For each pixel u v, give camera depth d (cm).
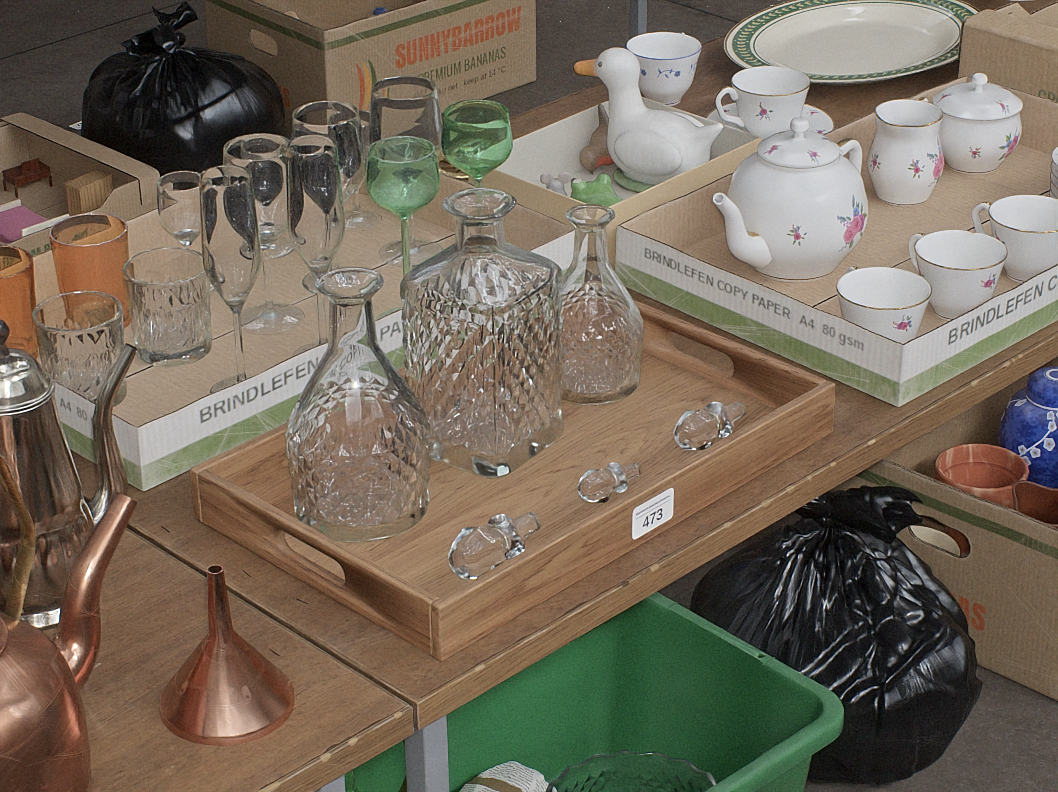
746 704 268.5
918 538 303.6
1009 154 258.7
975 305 227.7
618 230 236.2
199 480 198.7
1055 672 295.7
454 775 272.3
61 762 163.4
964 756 288.2
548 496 202.8
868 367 217.3
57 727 163.0
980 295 227.0
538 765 281.7
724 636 269.0
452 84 464.7
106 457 188.8
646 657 278.3
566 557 190.1
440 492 203.6
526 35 473.4
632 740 283.8
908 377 215.6
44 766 161.9
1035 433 328.4
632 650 279.9
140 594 191.8
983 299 227.6
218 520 198.8
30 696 161.6
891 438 213.3
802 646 276.9
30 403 179.7
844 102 279.5
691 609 292.9
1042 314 228.1
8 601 168.9
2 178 440.7
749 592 284.5
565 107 279.4
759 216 232.8
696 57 276.3
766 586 282.6
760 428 204.0
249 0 454.0
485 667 182.8
